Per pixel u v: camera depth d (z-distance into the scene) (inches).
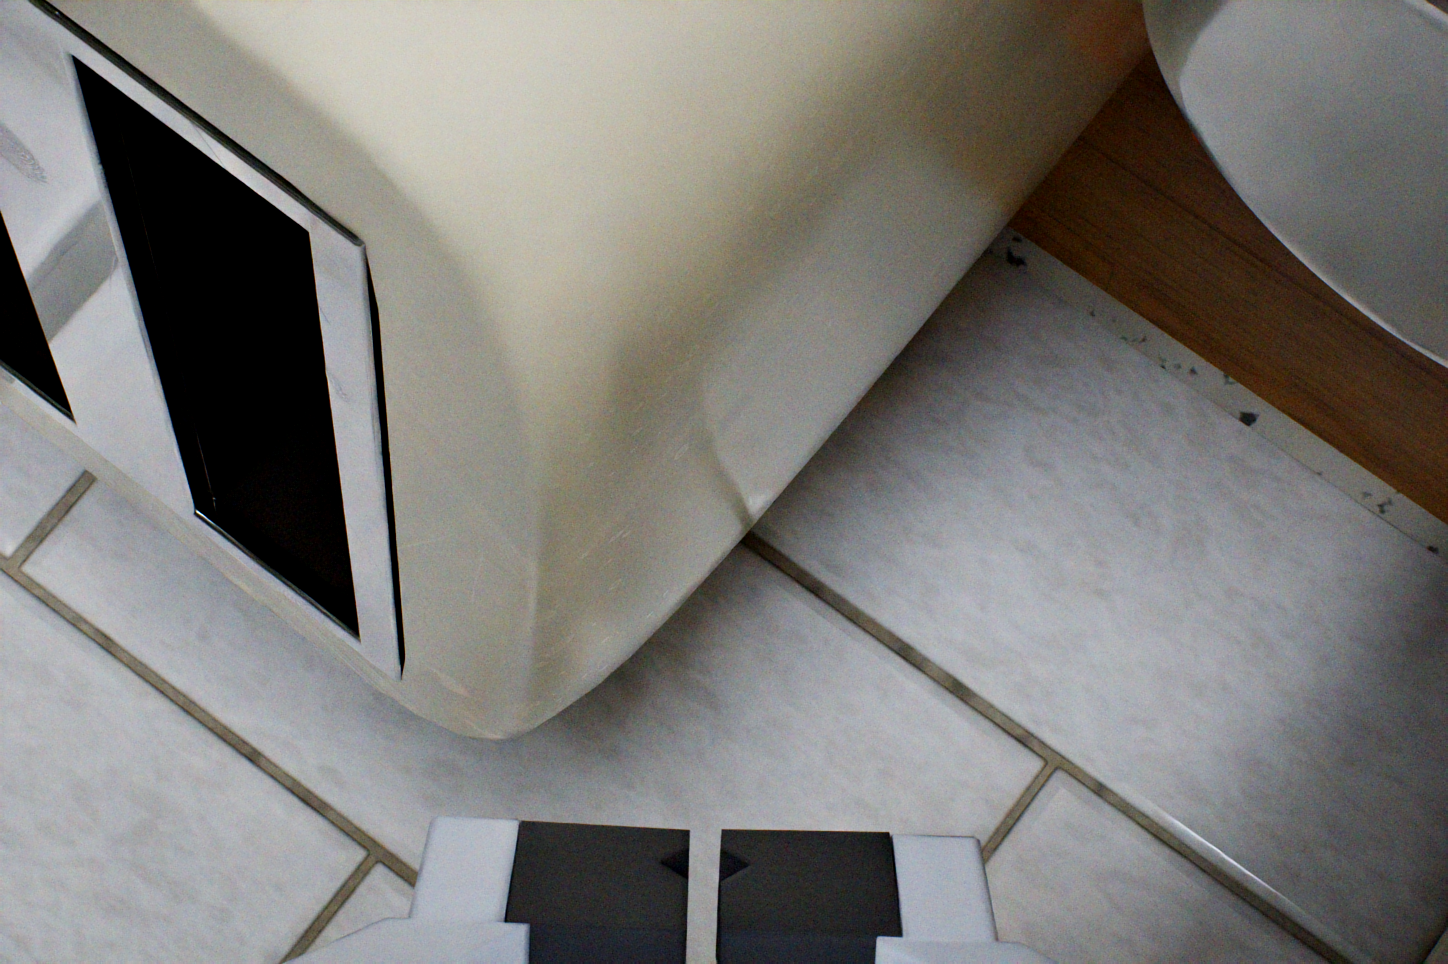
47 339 18.70
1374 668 27.47
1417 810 27.07
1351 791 27.12
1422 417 26.36
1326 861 26.92
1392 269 15.88
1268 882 26.86
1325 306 25.92
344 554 20.06
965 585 27.70
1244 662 27.49
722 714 27.31
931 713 27.32
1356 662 27.49
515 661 17.75
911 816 27.03
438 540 16.63
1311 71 14.94
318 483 20.19
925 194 16.62
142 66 13.36
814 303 15.99
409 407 14.92
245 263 17.75
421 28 12.34
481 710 19.38
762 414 16.98
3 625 27.53
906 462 28.07
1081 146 26.44
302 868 26.85
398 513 16.70
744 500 18.55
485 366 13.66
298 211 13.46
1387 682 27.43
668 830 7.28
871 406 28.24
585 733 27.25
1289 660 27.49
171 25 12.72
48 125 14.92
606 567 16.74
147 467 19.80
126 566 27.71
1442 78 14.16
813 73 13.45
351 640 20.01
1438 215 15.13
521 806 27.04
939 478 28.02
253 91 12.72
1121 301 28.30
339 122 12.48
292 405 20.28
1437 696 27.40
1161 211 26.44
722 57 12.92
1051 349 28.42
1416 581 27.73
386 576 17.93
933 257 18.39
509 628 17.22
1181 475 28.04
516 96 12.48
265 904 26.75
